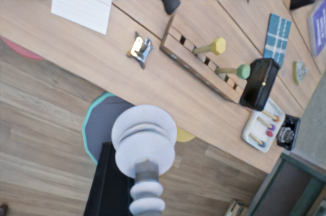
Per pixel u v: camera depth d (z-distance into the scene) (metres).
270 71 0.353
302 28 0.440
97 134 0.826
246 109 0.467
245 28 0.375
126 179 0.586
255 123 0.489
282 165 1.683
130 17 0.294
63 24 0.257
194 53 0.304
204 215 1.791
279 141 0.556
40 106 0.906
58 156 1.033
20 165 0.967
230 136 0.474
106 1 0.267
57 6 0.246
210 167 1.556
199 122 0.417
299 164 1.334
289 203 1.645
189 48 0.298
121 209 0.456
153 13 0.299
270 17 0.384
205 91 0.393
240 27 0.370
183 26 0.282
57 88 0.908
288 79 0.487
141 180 0.053
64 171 1.080
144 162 0.059
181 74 0.357
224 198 1.818
